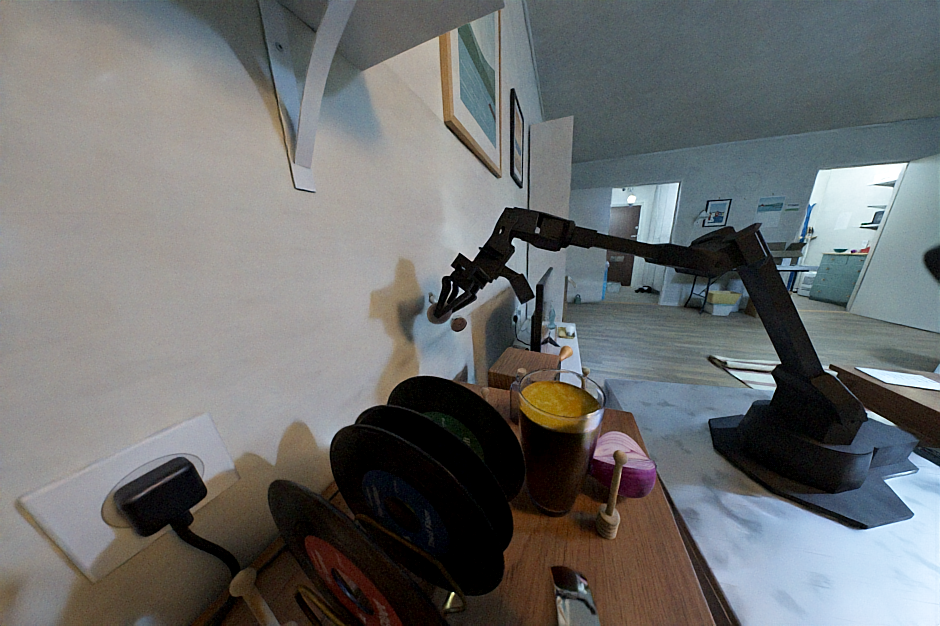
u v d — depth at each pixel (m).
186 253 0.176
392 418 0.185
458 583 0.173
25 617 0.119
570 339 1.466
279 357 0.246
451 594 0.182
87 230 0.134
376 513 0.195
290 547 0.168
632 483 0.236
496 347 1.135
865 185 3.427
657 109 2.287
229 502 0.209
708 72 1.773
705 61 1.661
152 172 0.156
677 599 0.180
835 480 0.298
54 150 0.122
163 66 0.155
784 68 1.712
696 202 3.359
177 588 0.177
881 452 0.323
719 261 0.285
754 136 2.859
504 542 0.173
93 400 0.140
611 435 0.286
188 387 0.181
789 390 0.357
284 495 0.132
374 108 0.341
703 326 2.797
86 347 0.137
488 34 0.718
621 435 0.285
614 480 0.210
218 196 0.191
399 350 0.440
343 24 0.194
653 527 0.231
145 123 0.151
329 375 0.304
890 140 2.502
